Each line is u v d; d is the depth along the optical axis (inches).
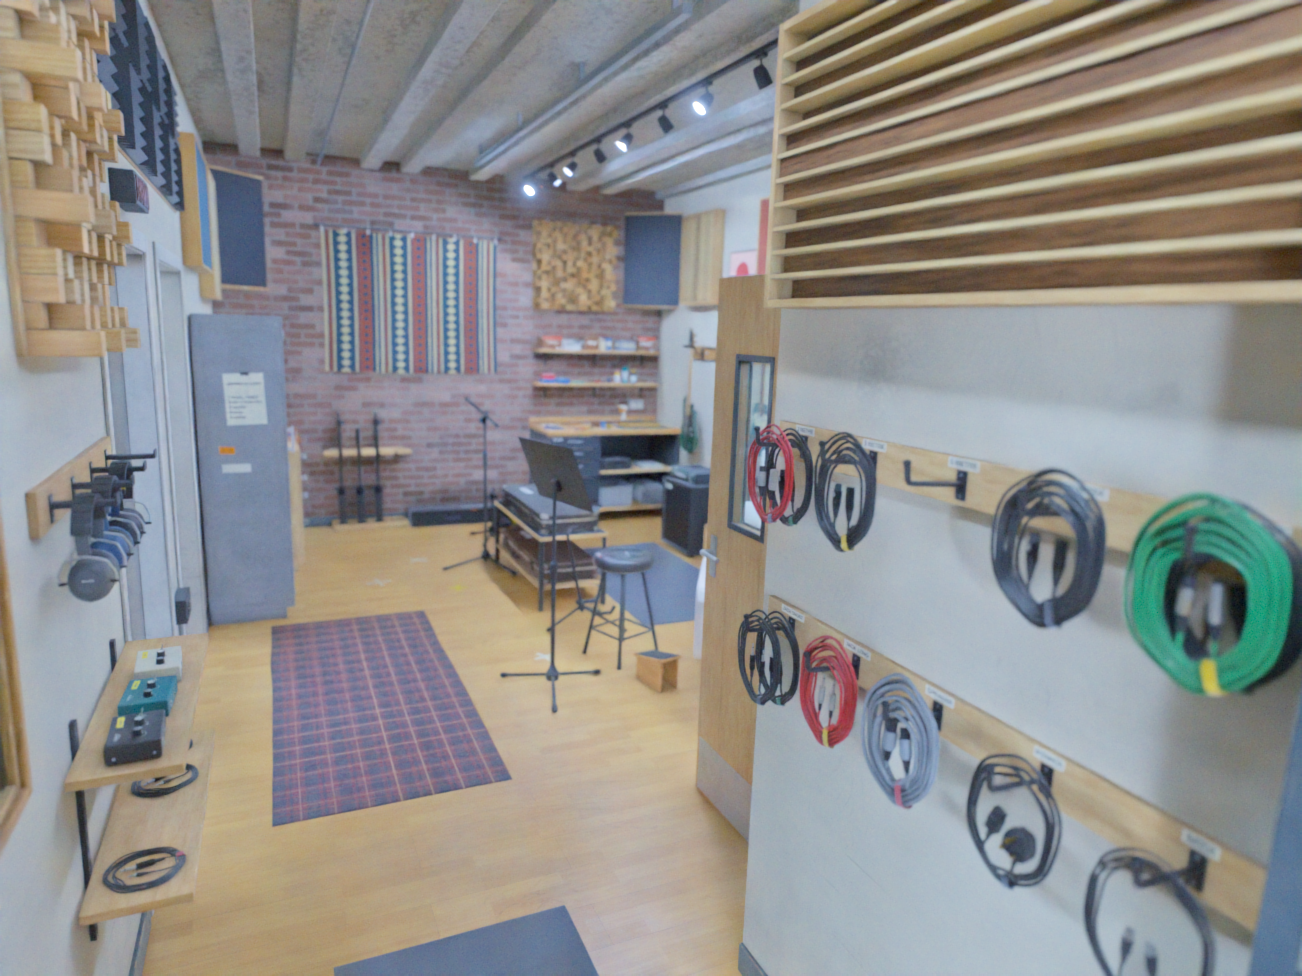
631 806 127.85
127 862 73.23
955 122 55.64
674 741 148.54
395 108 200.17
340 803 125.56
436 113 213.76
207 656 178.22
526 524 222.58
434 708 157.50
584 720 155.27
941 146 57.58
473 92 182.89
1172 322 46.78
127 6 107.27
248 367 188.96
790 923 86.02
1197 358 45.60
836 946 78.82
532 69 174.16
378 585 229.93
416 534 286.38
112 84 94.05
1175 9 42.53
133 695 75.46
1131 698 50.09
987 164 53.70
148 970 92.70
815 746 80.47
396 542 275.14
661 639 197.27
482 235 298.01
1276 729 42.81
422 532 289.38
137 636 132.15
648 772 137.84
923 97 58.93
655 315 331.46
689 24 138.85
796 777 83.75
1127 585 45.06
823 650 72.84
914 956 68.86
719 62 156.54
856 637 73.93
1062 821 54.99
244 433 191.07
